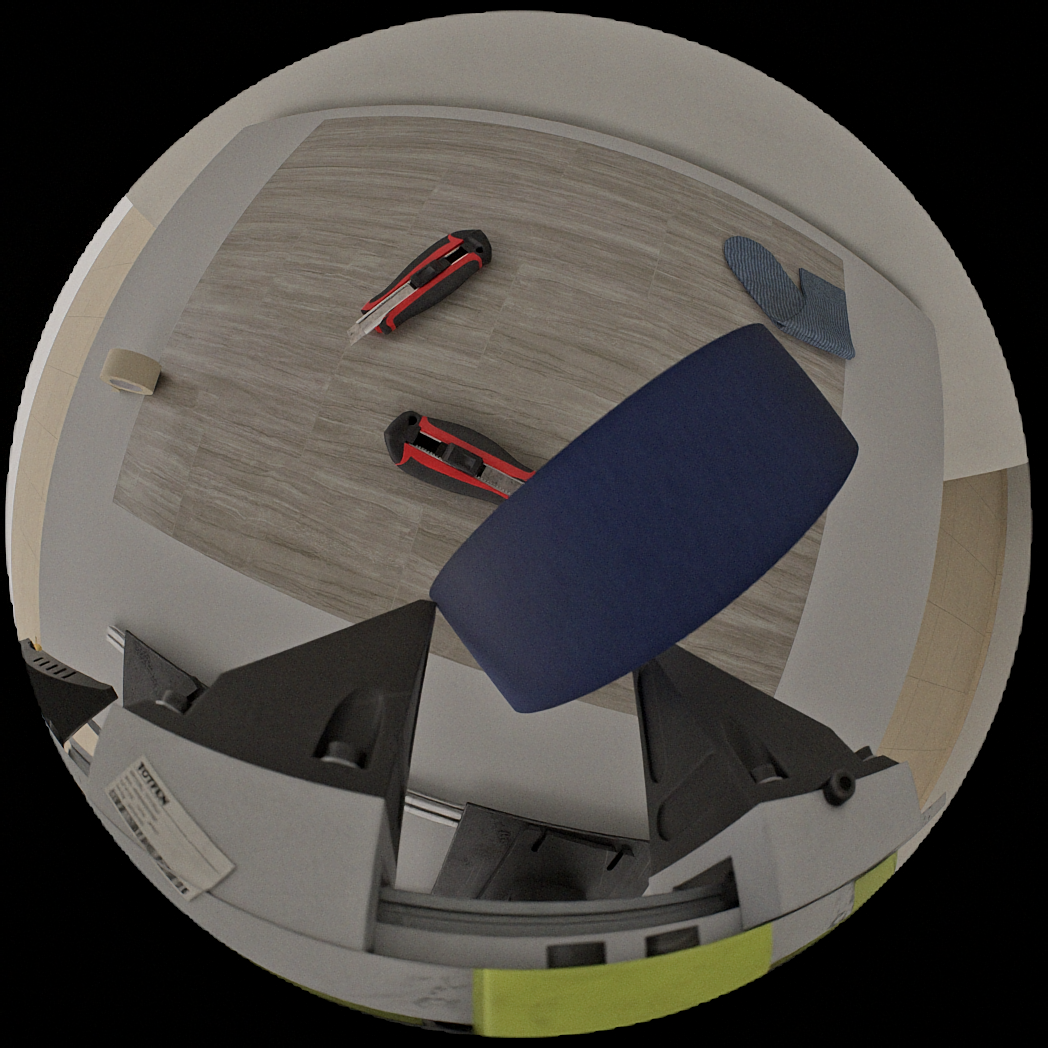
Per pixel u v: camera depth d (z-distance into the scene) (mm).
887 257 441
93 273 1242
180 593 414
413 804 390
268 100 422
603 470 72
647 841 386
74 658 401
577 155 453
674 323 441
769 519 67
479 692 417
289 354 431
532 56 353
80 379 425
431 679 417
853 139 228
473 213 444
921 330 456
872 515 435
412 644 86
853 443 80
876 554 433
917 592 432
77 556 411
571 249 443
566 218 446
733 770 59
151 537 417
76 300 1231
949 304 405
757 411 71
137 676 381
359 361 431
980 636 1228
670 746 80
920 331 456
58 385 1204
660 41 240
